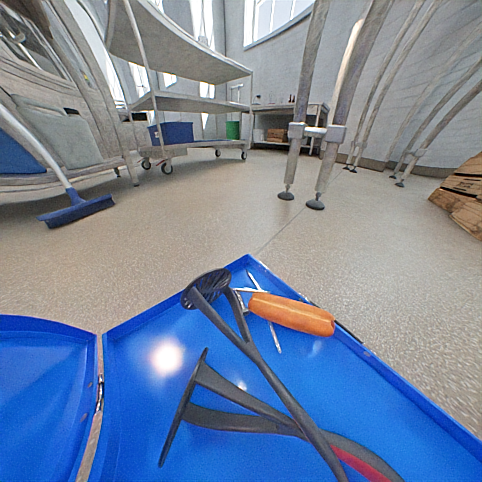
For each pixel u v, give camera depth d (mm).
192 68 1062
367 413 143
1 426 99
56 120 594
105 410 125
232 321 246
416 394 143
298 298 261
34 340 125
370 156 1758
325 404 151
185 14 2251
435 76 1182
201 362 131
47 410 112
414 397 146
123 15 640
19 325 118
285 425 118
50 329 135
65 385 126
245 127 3699
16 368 110
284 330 233
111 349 188
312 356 199
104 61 5355
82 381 139
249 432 123
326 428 135
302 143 2638
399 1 1169
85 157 730
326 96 2301
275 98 2865
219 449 124
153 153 1115
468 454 133
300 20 1996
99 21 5062
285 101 2782
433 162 1852
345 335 201
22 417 104
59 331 142
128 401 149
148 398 153
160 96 801
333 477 116
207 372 129
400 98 1321
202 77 1259
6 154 551
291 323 207
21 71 1222
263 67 2635
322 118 2399
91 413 120
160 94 792
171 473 115
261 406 123
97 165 728
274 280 301
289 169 618
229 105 1224
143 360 188
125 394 154
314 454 123
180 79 3045
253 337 225
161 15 644
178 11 2306
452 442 136
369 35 298
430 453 129
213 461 119
